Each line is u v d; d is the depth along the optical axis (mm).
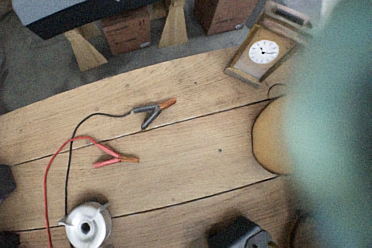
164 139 263
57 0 741
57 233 248
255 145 232
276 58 197
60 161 278
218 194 233
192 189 239
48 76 1472
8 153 297
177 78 286
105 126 281
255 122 237
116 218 243
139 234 233
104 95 297
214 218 224
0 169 263
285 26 152
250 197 224
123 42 1279
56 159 280
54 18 831
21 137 301
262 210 217
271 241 165
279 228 208
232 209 224
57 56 1522
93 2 809
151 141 265
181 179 245
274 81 261
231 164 240
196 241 220
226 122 256
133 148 266
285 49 178
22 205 268
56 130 293
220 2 1020
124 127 276
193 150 253
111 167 263
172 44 1352
